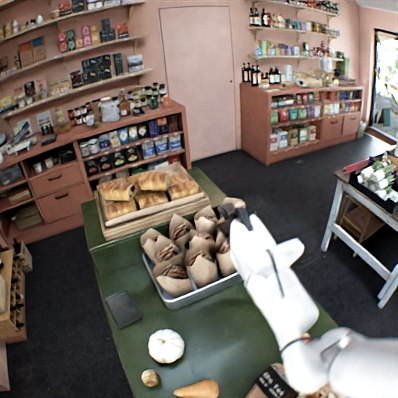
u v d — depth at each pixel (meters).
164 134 2.661
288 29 2.857
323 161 3.421
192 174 1.270
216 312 0.853
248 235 0.440
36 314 1.841
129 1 2.067
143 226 0.982
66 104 2.570
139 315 0.859
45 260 2.350
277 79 3.167
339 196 1.825
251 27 2.777
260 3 2.730
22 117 2.401
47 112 2.508
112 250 0.970
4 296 1.560
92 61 2.291
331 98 3.359
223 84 3.214
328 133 3.594
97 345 1.647
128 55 2.571
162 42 2.647
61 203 2.519
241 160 3.568
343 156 3.514
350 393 0.183
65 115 2.629
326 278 1.942
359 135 4.027
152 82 2.855
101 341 1.675
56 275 2.194
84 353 1.588
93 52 2.392
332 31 3.289
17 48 1.969
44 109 2.481
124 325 0.827
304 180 3.079
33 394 1.254
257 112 3.171
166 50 2.706
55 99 2.483
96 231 0.999
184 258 0.922
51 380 1.377
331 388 0.538
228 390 0.626
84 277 2.171
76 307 1.917
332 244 2.223
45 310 1.880
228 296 0.901
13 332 1.508
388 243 2.109
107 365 1.520
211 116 3.393
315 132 3.551
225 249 0.871
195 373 0.682
